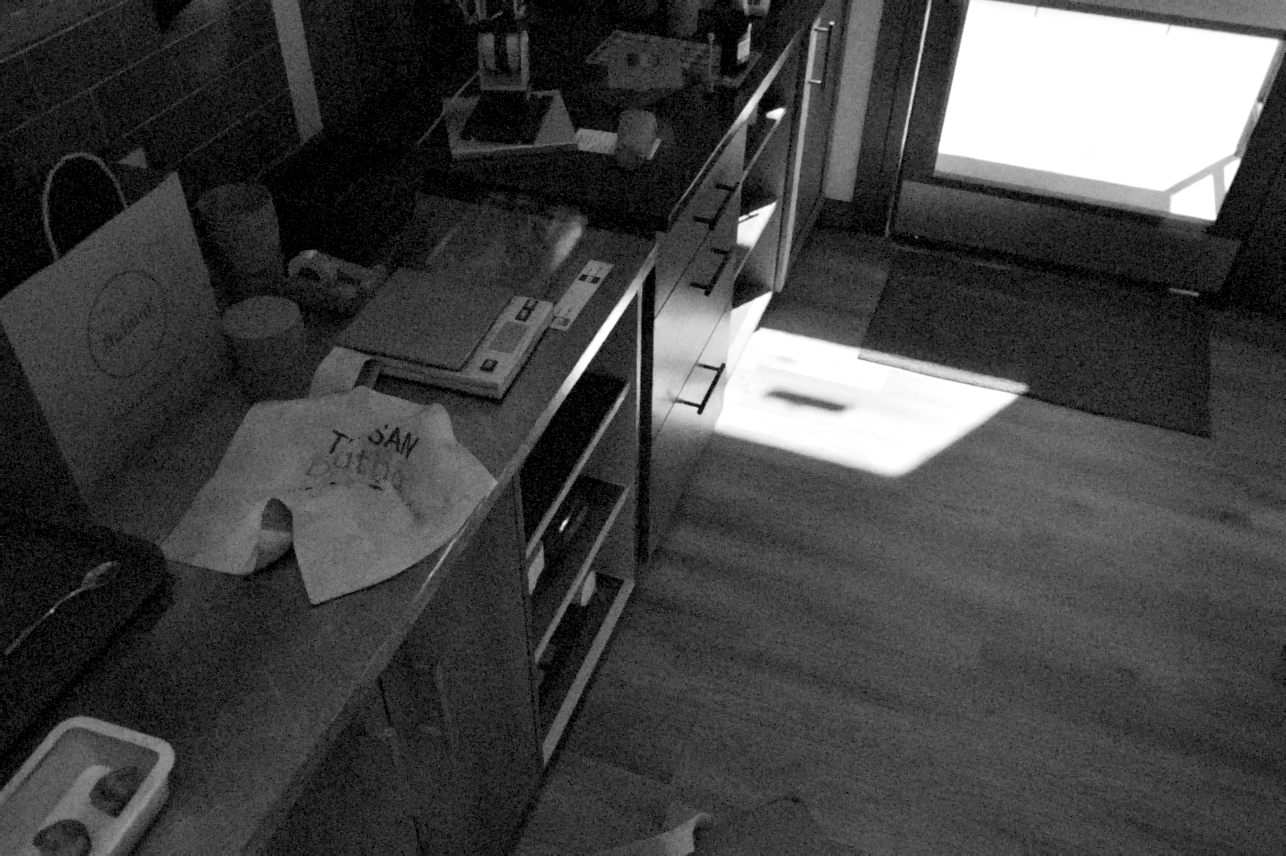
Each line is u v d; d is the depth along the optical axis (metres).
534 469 1.659
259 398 1.359
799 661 2.161
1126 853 1.866
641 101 1.982
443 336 1.397
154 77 1.426
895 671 2.146
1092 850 1.869
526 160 1.806
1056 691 2.116
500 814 1.681
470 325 1.416
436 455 1.211
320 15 1.724
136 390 1.237
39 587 1.119
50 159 1.301
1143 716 2.076
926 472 2.583
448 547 1.174
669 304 1.880
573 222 1.742
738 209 2.219
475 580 1.340
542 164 1.796
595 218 1.723
